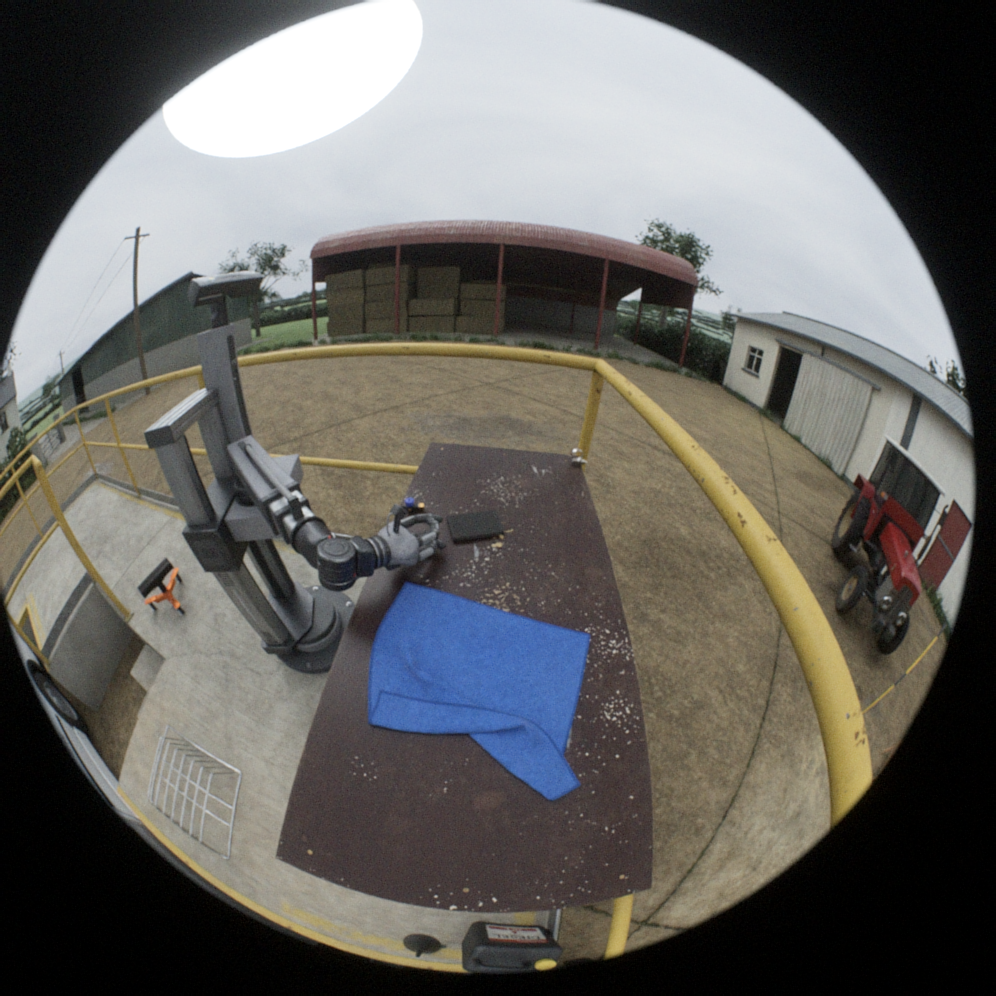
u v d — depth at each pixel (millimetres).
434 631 504
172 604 1006
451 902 107
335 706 361
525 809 249
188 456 567
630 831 191
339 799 232
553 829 217
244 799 447
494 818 238
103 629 844
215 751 569
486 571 633
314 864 120
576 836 202
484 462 1002
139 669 772
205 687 799
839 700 78
